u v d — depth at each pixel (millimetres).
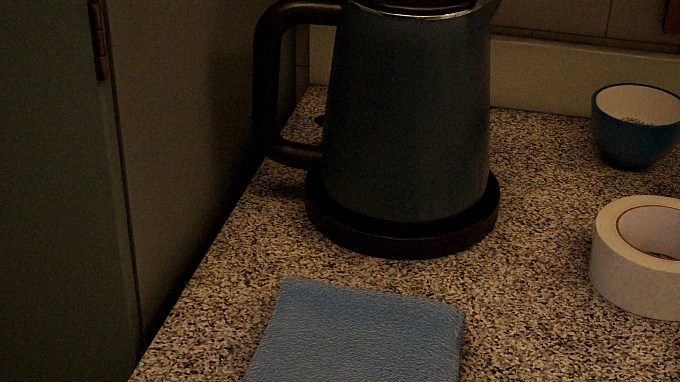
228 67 912
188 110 826
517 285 828
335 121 845
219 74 890
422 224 849
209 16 843
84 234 737
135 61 707
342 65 820
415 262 853
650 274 774
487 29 818
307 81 1162
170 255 833
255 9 968
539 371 740
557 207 931
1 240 760
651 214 851
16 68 672
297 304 763
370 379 698
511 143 1033
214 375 729
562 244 880
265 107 847
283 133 1041
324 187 885
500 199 941
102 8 653
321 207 889
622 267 788
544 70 1064
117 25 669
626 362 750
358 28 792
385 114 806
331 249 867
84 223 731
